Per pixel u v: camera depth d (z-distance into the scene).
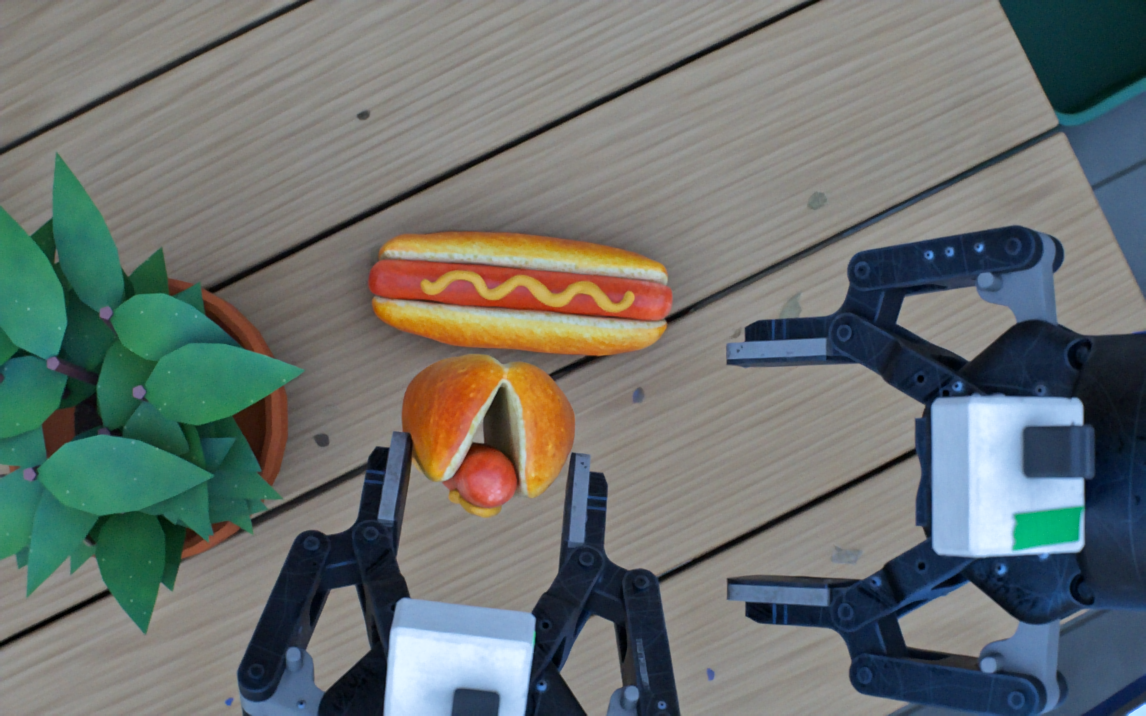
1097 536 0.400
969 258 0.449
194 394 0.604
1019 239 0.440
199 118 0.840
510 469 0.506
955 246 0.452
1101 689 1.631
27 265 0.609
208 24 0.843
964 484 0.361
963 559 0.440
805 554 0.827
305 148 0.839
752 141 0.839
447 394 0.509
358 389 0.832
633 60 0.842
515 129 0.840
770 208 0.837
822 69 0.841
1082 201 0.837
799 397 0.831
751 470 0.829
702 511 0.828
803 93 0.841
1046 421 0.369
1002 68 0.841
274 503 0.829
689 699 0.822
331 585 0.517
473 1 0.844
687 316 0.834
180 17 0.843
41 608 0.825
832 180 0.838
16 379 0.622
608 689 0.823
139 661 0.824
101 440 0.612
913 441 0.830
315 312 0.834
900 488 0.829
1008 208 0.837
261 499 0.726
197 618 0.825
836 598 0.469
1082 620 1.635
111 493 0.612
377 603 0.490
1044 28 1.669
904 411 0.831
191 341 0.614
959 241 0.451
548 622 0.492
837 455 0.830
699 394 0.831
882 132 0.839
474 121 0.840
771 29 0.843
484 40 0.842
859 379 0.832
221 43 0.853
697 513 0.828
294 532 0.828
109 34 0.843
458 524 0.828
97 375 0.660
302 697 0.482
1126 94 1.204
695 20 0.843
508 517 0.828
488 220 0.837
